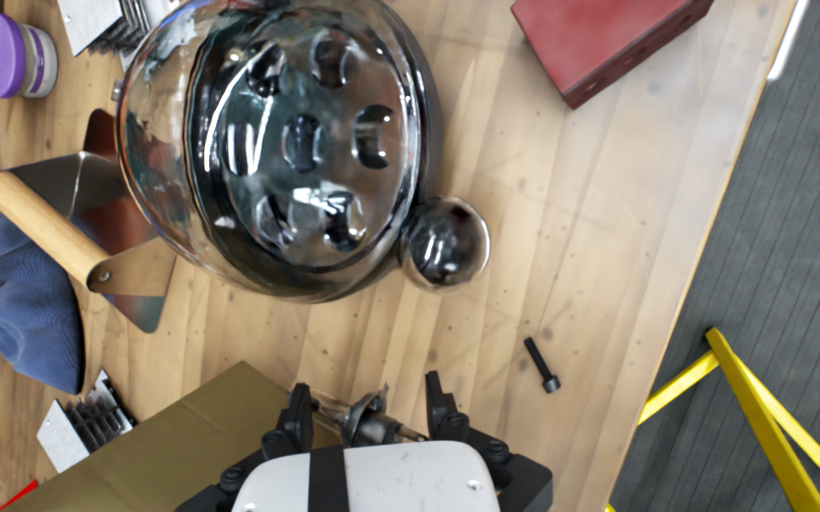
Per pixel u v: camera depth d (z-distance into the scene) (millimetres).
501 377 313
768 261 990
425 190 246
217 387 362
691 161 258
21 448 556
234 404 351
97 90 443
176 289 427
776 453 579
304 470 192
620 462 289
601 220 279
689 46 253
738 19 243
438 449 201
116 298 458
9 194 388
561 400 299
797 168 956
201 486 280
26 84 445
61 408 430
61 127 469
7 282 462
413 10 312
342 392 365
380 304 344
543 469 209
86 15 364
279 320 383
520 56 288
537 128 288
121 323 462
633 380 281
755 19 241
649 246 270
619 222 275
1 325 465
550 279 294
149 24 396
